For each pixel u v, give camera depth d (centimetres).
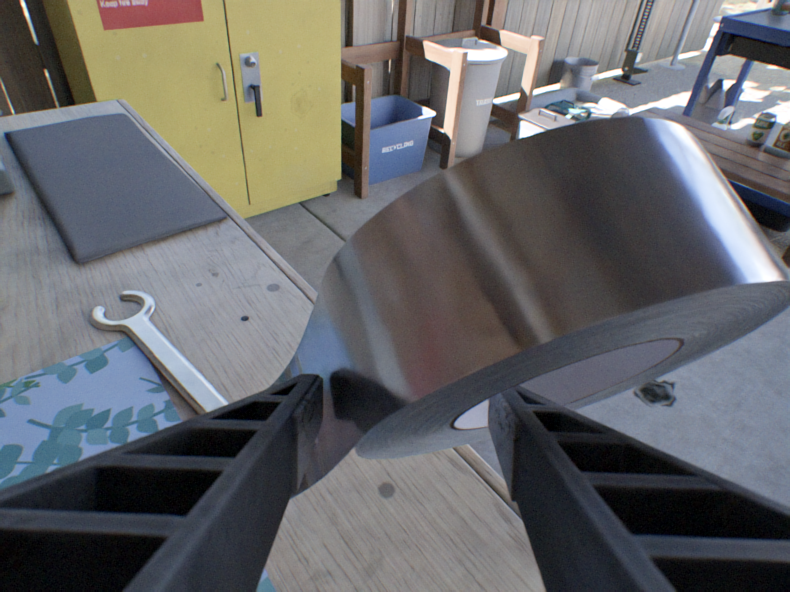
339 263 10.2
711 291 7.6
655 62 469.9
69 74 182.6
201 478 6.6
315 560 30.4
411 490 34.2
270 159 209.4
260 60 185.9
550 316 7.5
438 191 8.8
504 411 9.9
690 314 8.6
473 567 30.6
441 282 8.3
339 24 197.4
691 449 146.1
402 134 249.0
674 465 7.2
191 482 6.6
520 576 30.4
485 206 8.4
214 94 182.2
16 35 184.2
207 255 53.0
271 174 213.4
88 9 147.9
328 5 190.9
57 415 37.0
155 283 49.1
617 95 390.4
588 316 7.4
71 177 62.4
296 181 222.8
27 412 37.0
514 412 9.5
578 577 5.9
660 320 8.3
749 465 143.1
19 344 42.2
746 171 185.9
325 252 210.1
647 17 387.7
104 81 159.5
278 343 43.9
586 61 376.4
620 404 157.3
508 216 8.2
